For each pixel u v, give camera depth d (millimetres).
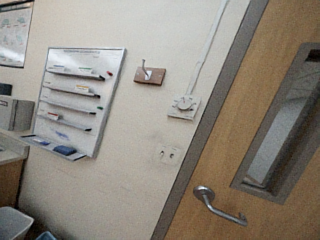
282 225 261
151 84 351
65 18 459
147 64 356
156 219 366
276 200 260
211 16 296
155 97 352
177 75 329
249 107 272
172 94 335
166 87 340
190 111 300
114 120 403
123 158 397
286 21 246
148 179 370
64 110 458
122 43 382
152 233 374
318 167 238
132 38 369
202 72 308
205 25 301
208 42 290
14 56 576
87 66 412
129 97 381
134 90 374
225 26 287
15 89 589
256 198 274
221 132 293
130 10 368
